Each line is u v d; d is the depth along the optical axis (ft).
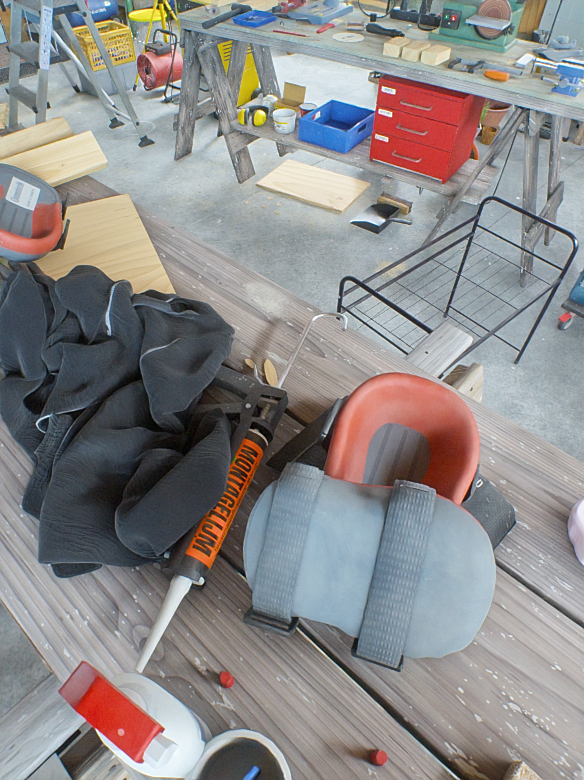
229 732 1.493
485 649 1.867
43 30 8.473
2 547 2.111
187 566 1.874
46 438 2.377
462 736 1.687
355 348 2.892
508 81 6.213
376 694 1.780
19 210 3.353
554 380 6.641
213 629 1.911
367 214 9.247
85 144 4.098
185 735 1.262
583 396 6.465
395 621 1.626
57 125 4.295
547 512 2.232
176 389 2.420
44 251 3.170
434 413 2.135
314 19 7.742
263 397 2.564
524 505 2.255
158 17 13.522
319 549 1.724
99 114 12.215
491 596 1.659
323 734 1.692
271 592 1.742
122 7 17.764
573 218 9.259
